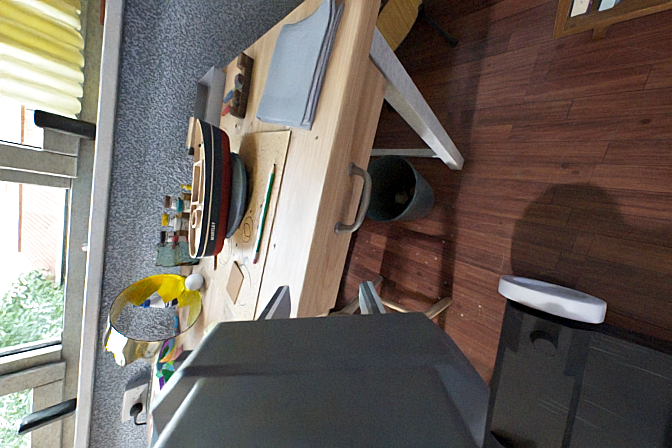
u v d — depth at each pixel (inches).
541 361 18.83
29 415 23.31
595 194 22.43
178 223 24.91
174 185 28.02
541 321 18.99
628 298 20.60
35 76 18.04
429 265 33.81
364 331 3.06
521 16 27.68
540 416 19.21
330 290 14.02
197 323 22.91
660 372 15.65
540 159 25.57
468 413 2.72
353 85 9.67
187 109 27.06
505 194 27.69
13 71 17.27
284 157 12.37
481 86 30.34
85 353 24.15
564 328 18.01
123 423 30.64
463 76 32.07
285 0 32.25
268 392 2.35
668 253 19.26
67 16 18.52
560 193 24.23
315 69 10.25
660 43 20.24
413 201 25.72
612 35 22.30
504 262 27.33
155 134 25.50
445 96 33.72
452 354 2.64
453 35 33.45
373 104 12.49
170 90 25.43
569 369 17.87
